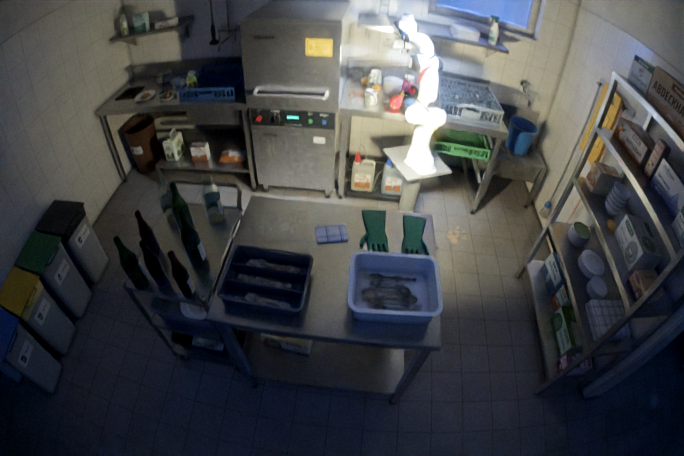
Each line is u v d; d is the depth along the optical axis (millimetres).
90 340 1984
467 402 1902
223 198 3000
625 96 1627
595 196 1691
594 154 2023
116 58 2559
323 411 1864
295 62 2123
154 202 2942
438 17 2386
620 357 1524
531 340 2182
